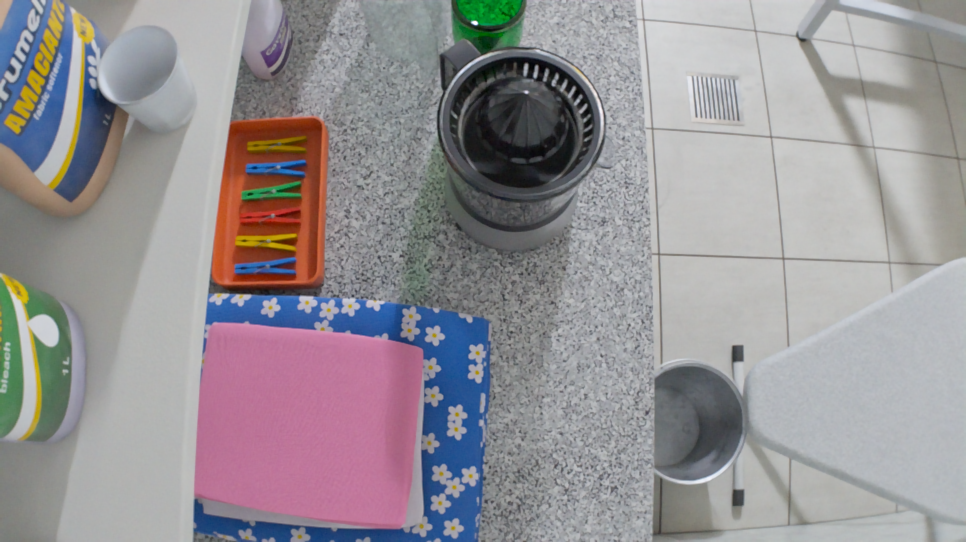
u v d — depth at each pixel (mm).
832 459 780
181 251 409
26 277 406
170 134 427
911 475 771
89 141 381
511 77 711
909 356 808
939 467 772
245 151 871
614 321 822
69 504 373
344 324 787
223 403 733
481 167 700
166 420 386
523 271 836
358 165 868
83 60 361
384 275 836
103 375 391
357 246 845
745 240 1757
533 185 694
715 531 1580
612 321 822
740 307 1716
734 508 1601
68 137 360
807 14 1809
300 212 852
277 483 713
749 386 808
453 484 750
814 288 1726
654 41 1891
